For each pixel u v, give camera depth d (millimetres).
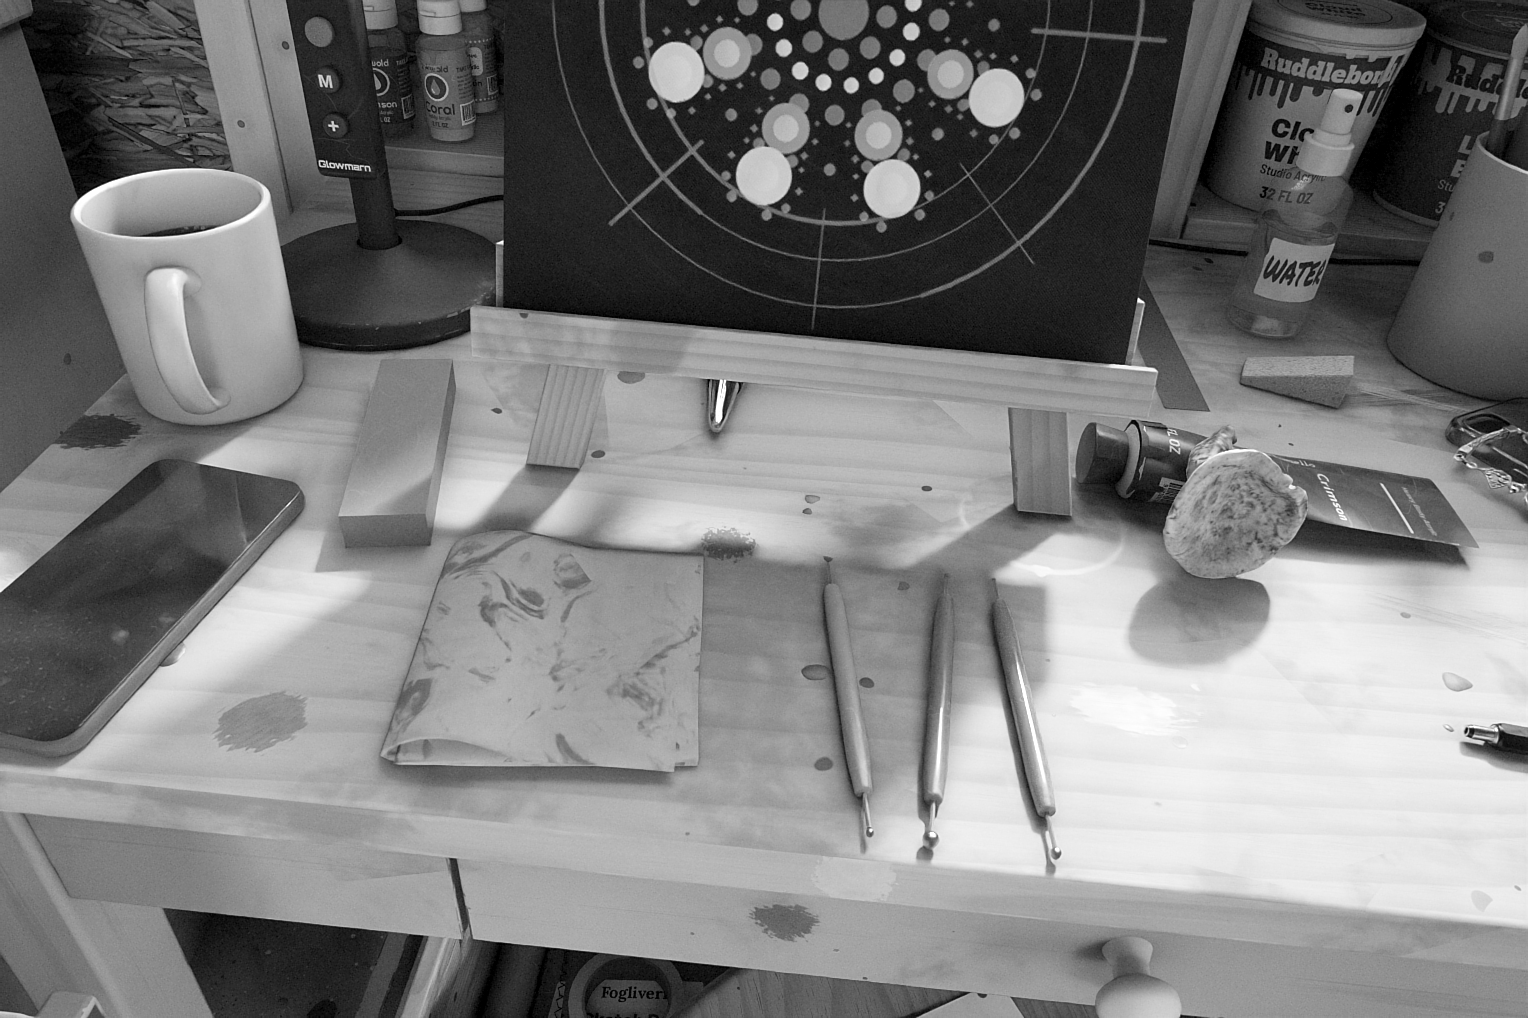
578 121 430
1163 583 477
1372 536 513
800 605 452
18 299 781
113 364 895
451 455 518
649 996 1041
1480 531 521
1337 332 673
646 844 362
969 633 445
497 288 472
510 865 417
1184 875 362
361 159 566
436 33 765
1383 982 419
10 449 788
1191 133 747
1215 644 449
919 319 448
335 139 560
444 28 764
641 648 419
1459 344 611
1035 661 435
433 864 422
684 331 437
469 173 807
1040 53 414
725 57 420
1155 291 702
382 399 521
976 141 425
